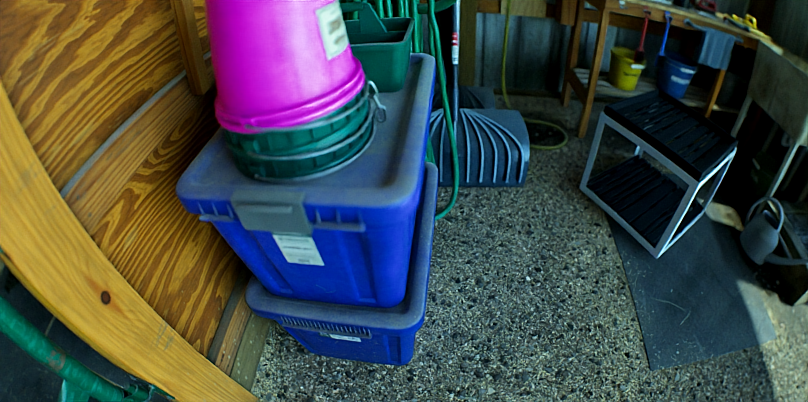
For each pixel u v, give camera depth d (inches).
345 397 38.60
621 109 51.74
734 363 34.36
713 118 83.97
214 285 35.64
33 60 11.79
